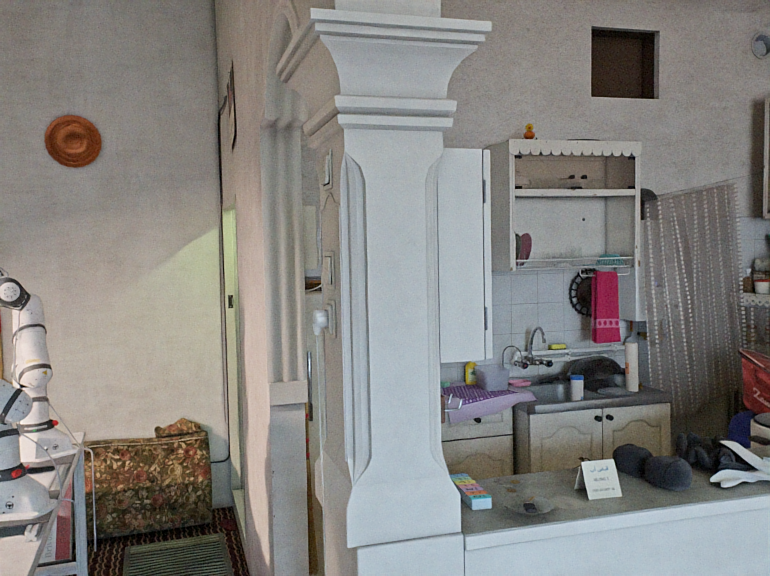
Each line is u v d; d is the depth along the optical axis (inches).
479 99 153.34
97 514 159.59
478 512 63.66
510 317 157.61
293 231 103.67
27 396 85.52
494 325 156.59
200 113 175.22
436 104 56.86
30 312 108.14
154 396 175.32
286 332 103.73
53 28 165.23
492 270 151.92
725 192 166.06
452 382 154.38
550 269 159.87
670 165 167.85
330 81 57.47
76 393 170.25
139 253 172.73
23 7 163.33
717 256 164.83
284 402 104.03
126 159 170.90
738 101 172.33
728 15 170.27
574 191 147.22
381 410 57.67
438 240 60.07
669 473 68.18
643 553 64.09
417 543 57.84
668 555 64.86
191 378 177.62
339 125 55.39
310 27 53.31
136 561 151.17
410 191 57.48
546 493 68.21
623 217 156.53
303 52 57.59
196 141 175.26
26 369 106.08
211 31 175.08
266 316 103.00
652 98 168.04
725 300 167.88
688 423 172.40
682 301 157.21
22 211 165.13
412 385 58.33
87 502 159.13
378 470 57.84
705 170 170.67
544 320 160.05
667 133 167.18
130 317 172.85
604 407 139.93
